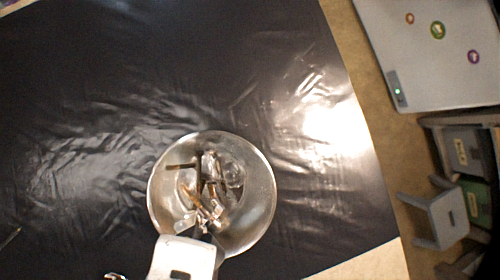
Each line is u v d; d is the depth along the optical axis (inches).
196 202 21.65
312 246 23.62
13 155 23.89
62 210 23.71
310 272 23.53
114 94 24.11
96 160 23.89
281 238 23.65
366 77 58.91
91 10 24.41
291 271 23.53
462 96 39.04
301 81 24.19
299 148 23.96
